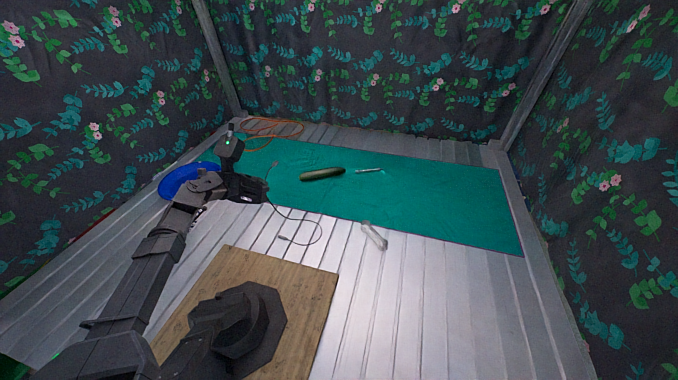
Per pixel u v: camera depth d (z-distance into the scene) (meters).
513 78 0.923
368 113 1.189
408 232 0.772
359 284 0.652
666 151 0.444
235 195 0.514
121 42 0.817
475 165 1.015
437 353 0.533
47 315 0.617
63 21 0.675
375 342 0.551
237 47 1.154
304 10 0.963
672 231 0.412
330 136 1.213
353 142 1.169
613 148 0.553
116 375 0.198
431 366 0.516
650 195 0.455
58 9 0.662
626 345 0.454
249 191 0.533
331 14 0.950
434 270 0.676
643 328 0.431
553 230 0.705
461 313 0.592
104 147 0.816
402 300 0.618
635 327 0.444
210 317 0.417
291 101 1.268
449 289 0.636
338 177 0.978
